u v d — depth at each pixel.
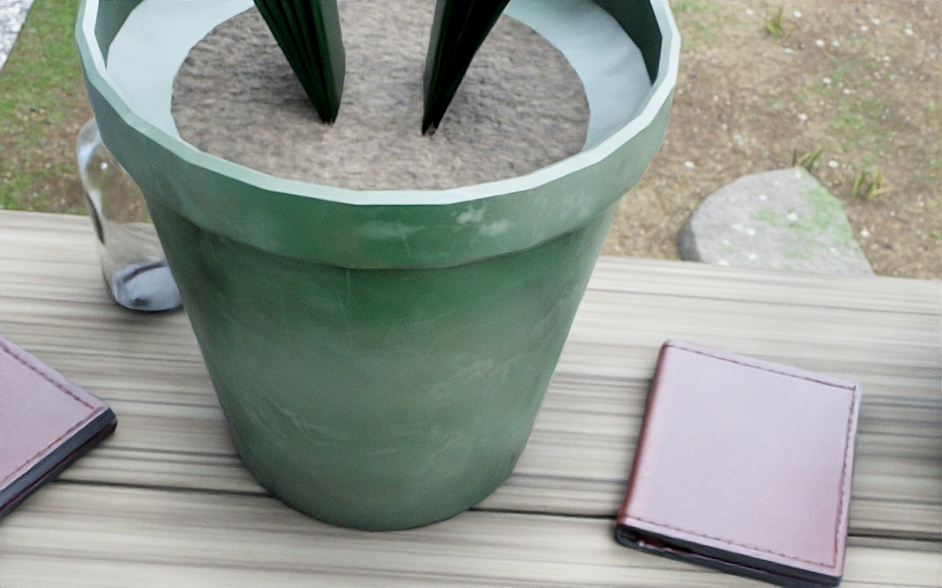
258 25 0.379
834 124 2.623
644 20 0.363
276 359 0.359
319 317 0.335
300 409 0.377
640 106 0.323
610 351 0.501
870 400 0.494
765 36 2.815
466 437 0.396
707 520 0.434
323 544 0.433
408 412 0.373
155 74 0.358
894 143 2.596
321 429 0.384
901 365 0.507
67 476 0.445
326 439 0.388
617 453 0.468
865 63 2.775
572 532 0.444
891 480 0.469
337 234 0.300
